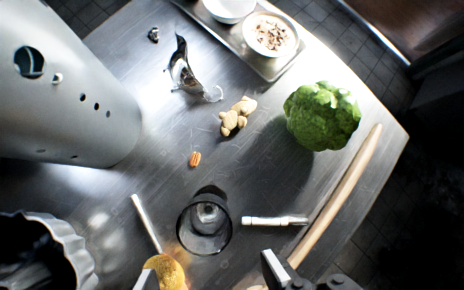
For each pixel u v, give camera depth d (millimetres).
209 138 390
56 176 361
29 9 125
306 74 425
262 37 382
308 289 74
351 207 381
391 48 1447
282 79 420
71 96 184
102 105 244
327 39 1404
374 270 1129
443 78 1079
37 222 330
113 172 370
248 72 418
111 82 271
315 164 392
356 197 385
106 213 356
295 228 369
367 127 413
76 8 1354
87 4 1364
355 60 1389
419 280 1128
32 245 326
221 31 432
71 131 206
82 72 195
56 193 355
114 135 296
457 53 1089
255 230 366
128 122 329
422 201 1228
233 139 392
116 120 288
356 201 384
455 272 1151
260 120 401
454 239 1191
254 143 393
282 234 366
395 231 1181
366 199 385
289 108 353
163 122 391
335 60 437
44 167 362
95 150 275
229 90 409
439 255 1165
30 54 174
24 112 140
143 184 369
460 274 1150
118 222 355
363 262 1137
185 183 374
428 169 1275
